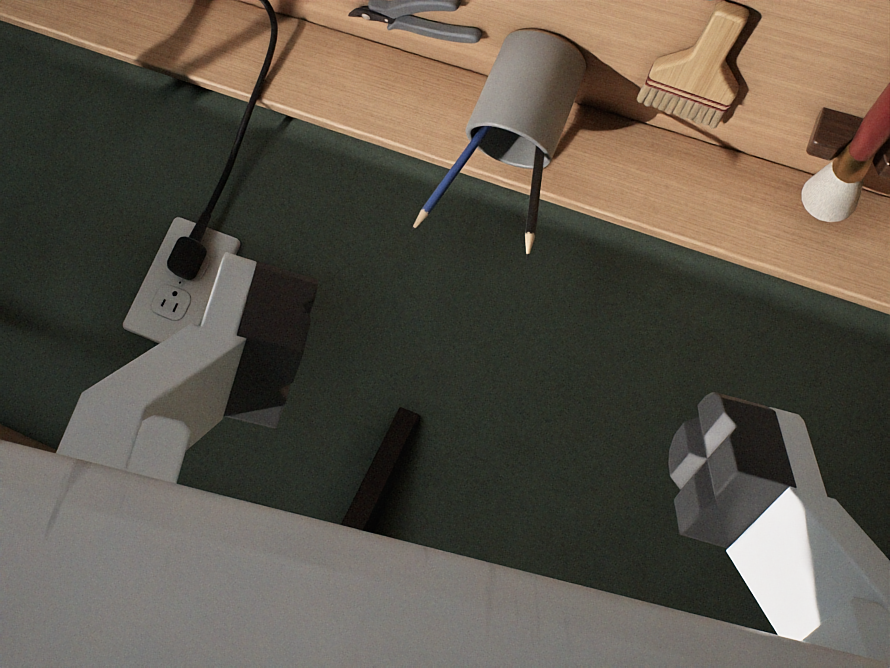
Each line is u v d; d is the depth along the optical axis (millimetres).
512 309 839
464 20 801
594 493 783
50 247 926
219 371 131
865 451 762
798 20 627
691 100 745
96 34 952
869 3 585
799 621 143
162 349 126
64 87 978
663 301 822
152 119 952
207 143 934
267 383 138
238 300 137
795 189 800
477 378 826
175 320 877
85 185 940
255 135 929
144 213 921
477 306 845
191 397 128
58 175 948
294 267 882
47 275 917
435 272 860
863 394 775
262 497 822
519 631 102
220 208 911
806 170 803
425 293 855
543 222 859
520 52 759
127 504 100
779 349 795
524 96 745
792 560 143
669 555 760
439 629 100
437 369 833
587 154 837
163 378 122
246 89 908
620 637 105
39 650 87
